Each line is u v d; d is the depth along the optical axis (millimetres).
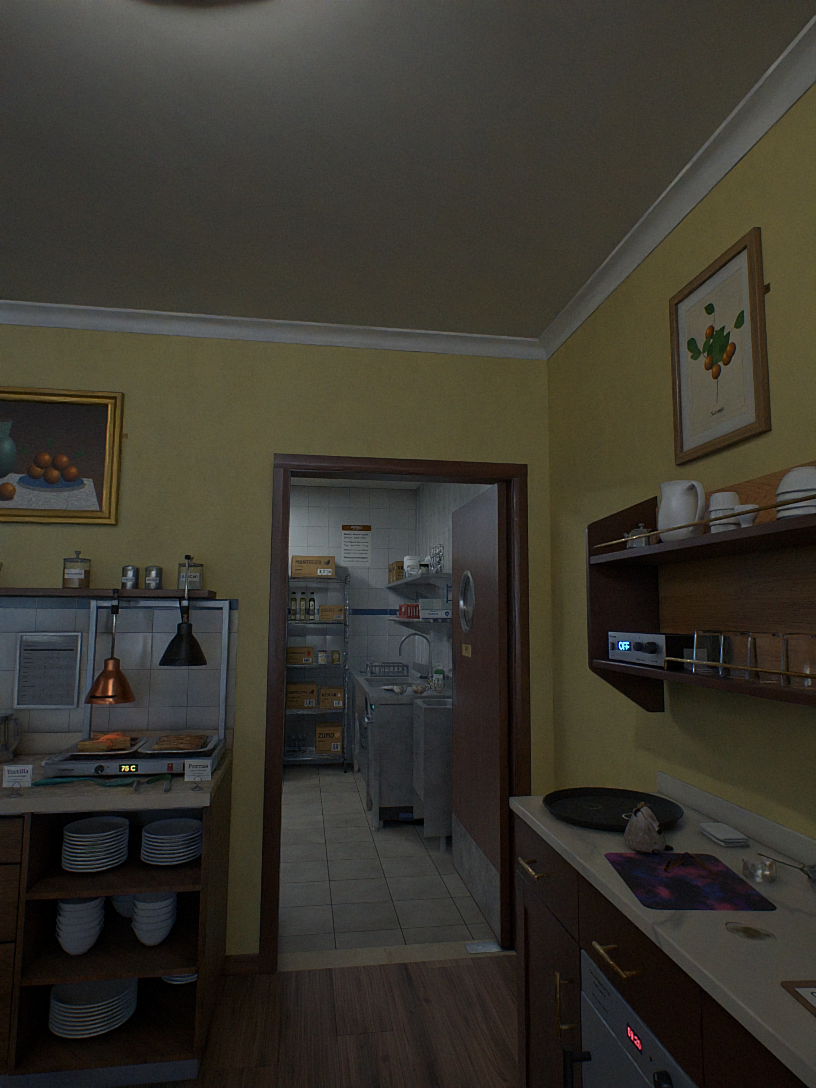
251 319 2925
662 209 2094
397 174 1964
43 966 2058
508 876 2958
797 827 1522
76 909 2112
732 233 1809
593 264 2461
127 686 2458
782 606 1555
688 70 1583
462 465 3059
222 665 2701
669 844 1586
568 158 1891
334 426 2999
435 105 1697
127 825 2254
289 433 2965
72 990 2187
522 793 2939
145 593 2571
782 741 1576
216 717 2785
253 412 2950
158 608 2795
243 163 1921
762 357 1654
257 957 2708
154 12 1439
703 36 1490
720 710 1811
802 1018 903
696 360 1948
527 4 1414
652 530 1931
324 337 3021
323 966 2764
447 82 1623
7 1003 1970
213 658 2808
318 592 6666
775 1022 893
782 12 1429
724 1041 993
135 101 1690
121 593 2558
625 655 1885
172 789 2125
